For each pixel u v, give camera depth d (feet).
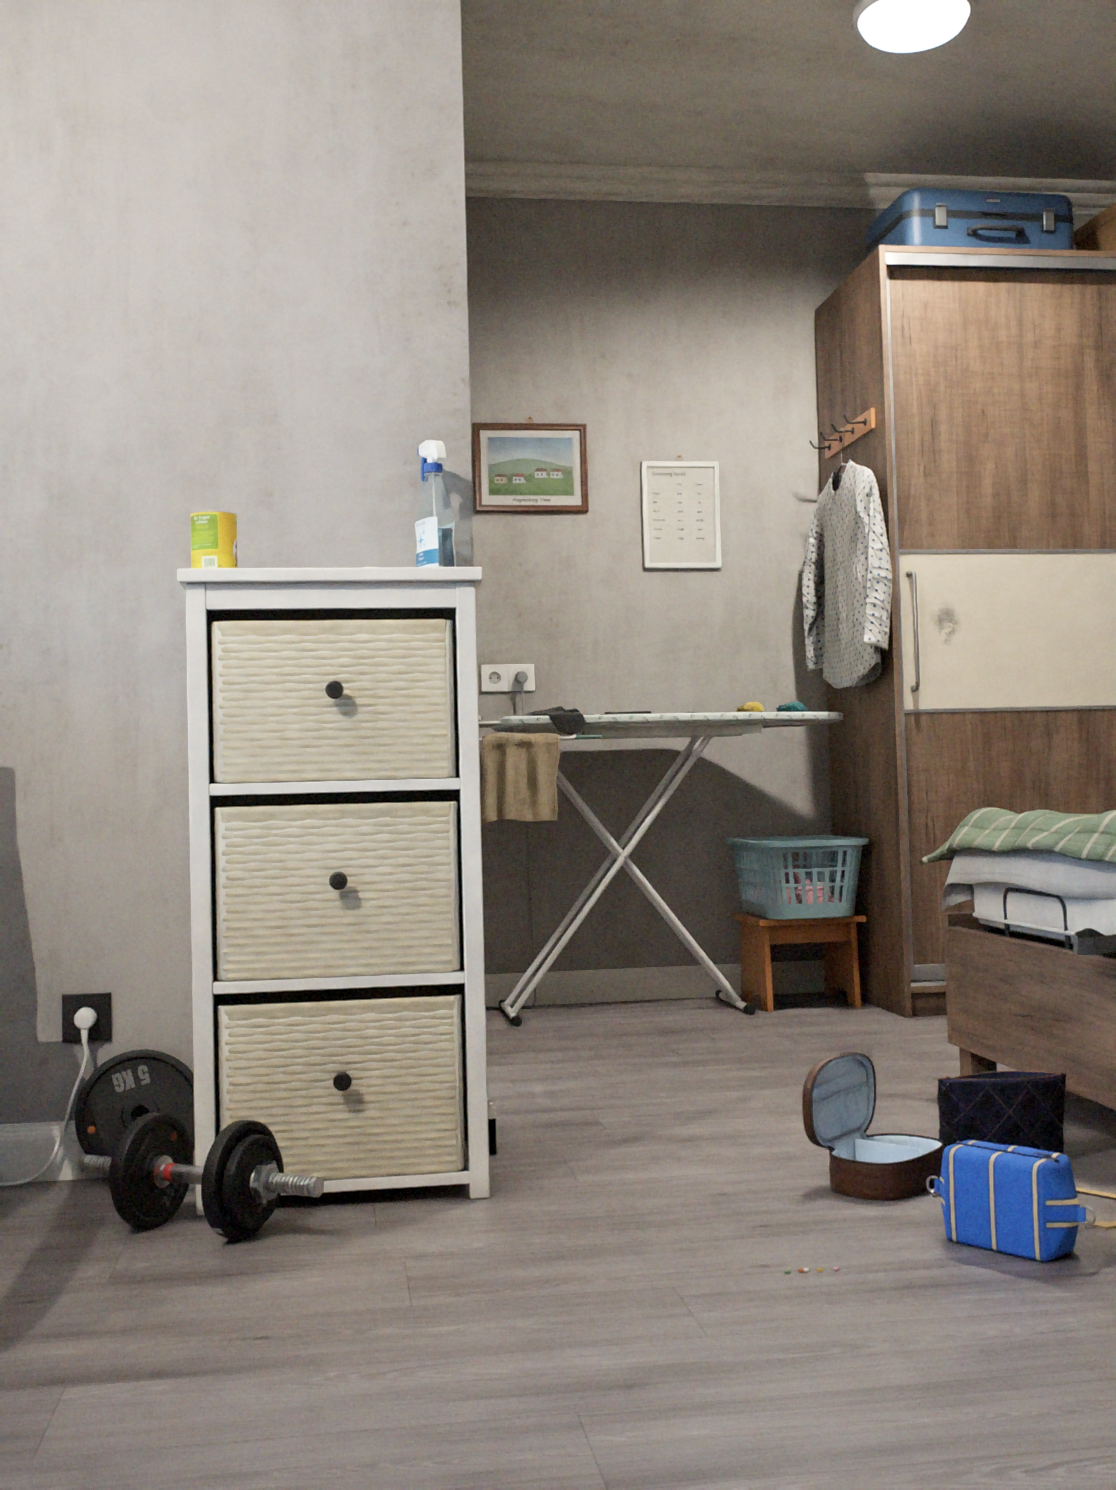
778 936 15.140
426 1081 8.382
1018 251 14.819
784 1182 8.555
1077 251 14.905
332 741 8.388
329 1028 8.319
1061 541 14.915
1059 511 14.926
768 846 14.774
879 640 14.186
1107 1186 8.299
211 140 9.457
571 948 15.969
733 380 16.473
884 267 14.619
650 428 16.321
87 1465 5.141
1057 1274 6.854
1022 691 14.794
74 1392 5.780
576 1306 6.595
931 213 14.959
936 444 14.776
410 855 8.419
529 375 16.160
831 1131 8.543
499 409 16.100
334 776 8.380
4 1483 5.022
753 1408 5.469
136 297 9.353
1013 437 14.890
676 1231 7.668
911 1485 4.841
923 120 15.216
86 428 9.278
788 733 16.395
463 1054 9.052
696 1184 8.561
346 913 8.358
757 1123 10.060
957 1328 6.213
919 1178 8.231
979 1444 5.126
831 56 13.824
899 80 14.333
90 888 9.169
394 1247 7.520
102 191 9.351
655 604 16.249
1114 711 14.919
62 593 9.218
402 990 9.249
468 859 8.446
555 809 14.406
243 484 9.397
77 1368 6.024
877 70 14.120
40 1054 9.089
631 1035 13.759
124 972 9.176
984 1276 6.853
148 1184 7.926
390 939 8.381
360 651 8.430
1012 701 14.776
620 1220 7.888
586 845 16.037
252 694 8.337
